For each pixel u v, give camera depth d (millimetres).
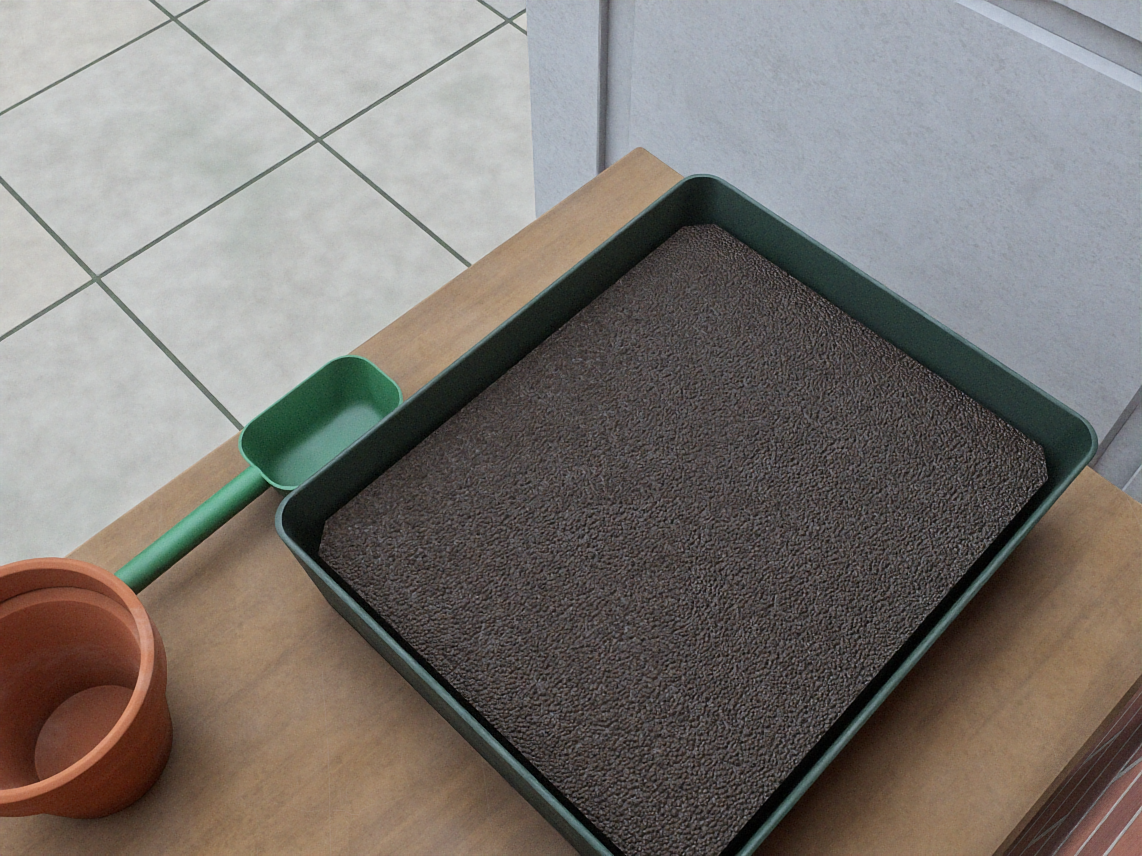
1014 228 1084
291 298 1905
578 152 1464
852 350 727
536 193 1593
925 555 652
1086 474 751
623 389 710
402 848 633
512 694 612
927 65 1031
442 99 2146
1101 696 674
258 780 653
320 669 687
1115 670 682
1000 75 987
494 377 727
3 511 1703
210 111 2134
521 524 661
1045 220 1055
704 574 644
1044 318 1132
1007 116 1009
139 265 1945
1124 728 829
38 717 659
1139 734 723
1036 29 943
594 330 736
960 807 642
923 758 656
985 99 1013
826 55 1101
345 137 2097
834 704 608
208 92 2161
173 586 715
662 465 680
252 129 2109
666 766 591
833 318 740
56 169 2061
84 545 731
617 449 688
